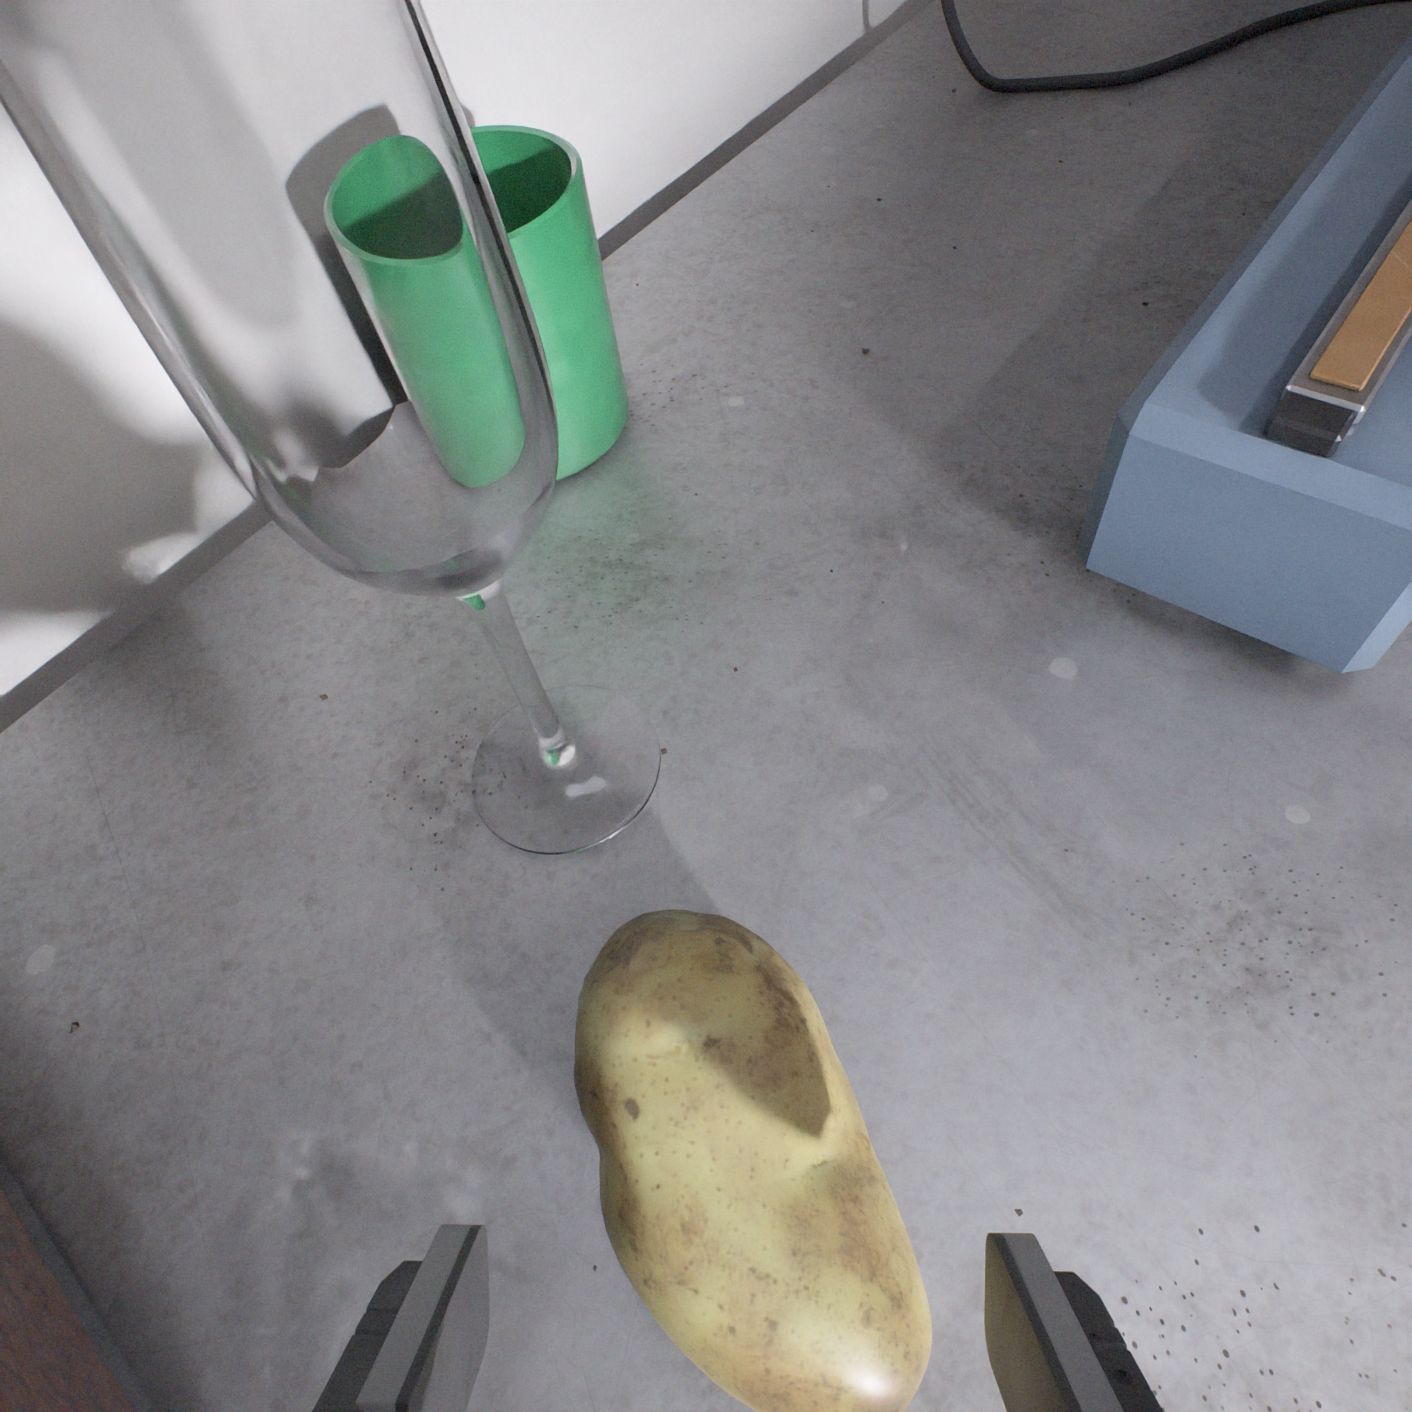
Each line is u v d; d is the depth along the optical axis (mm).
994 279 389
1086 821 249
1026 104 467
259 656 321
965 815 254
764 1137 174
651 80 442
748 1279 162
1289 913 229
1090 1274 193
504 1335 200
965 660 283
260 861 275
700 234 438
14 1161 234
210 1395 201
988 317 375
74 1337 200
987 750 265
